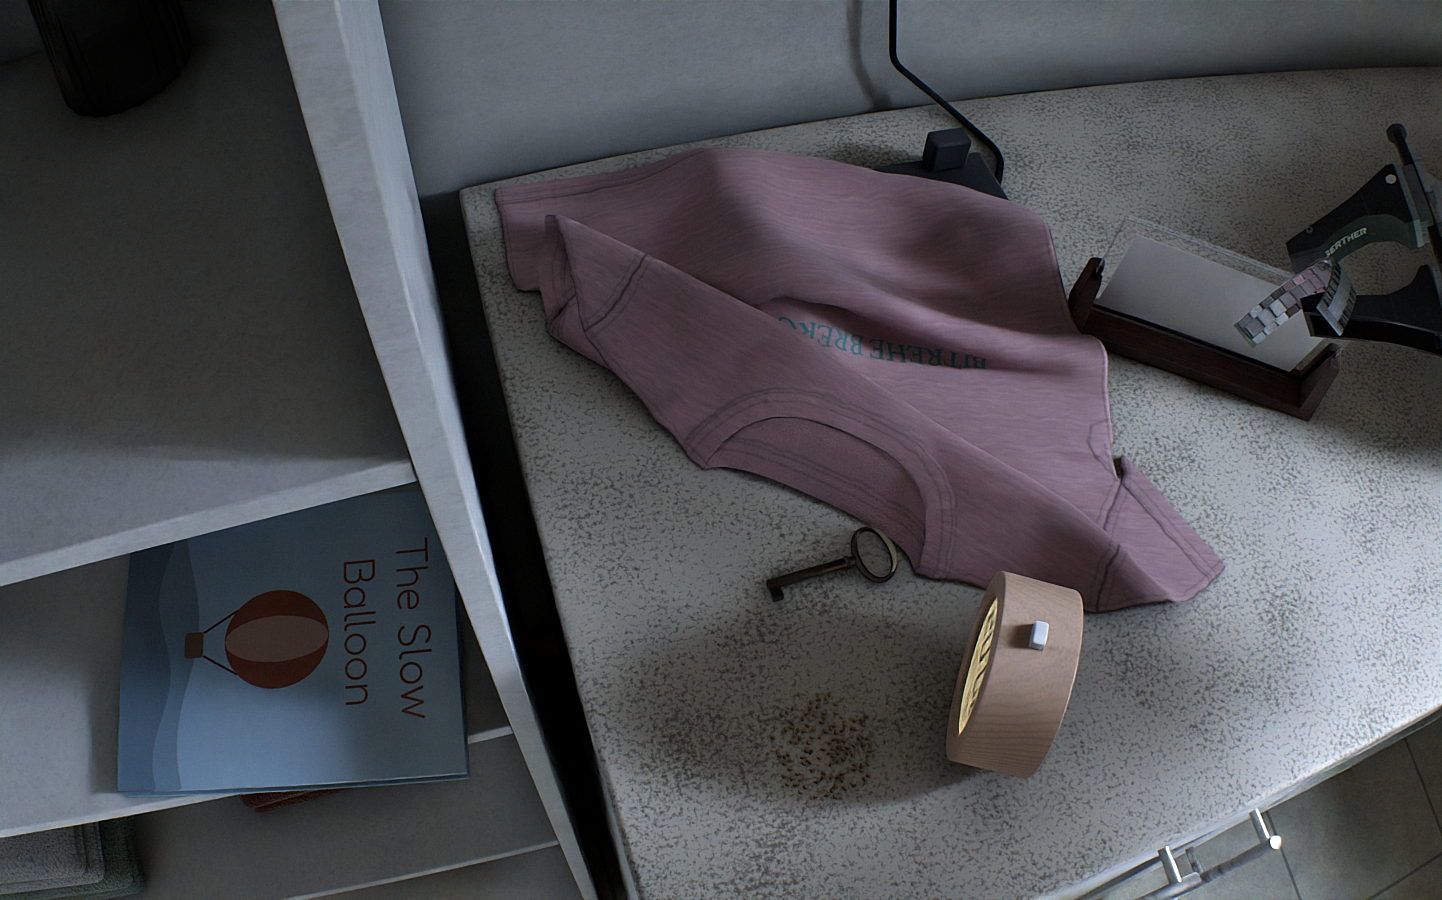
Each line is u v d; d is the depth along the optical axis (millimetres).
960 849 575
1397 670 627
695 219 749
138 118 528
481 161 800
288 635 713
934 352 726
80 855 845
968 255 742
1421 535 677
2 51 551
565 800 999
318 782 665
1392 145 884
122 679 690
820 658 628
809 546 663
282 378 446
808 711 613
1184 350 733
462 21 688
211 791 668
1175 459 701
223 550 742
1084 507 676
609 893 1411
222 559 739
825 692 619
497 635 579
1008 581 556
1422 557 669
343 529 754
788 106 841
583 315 712
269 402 440
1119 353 739
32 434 430
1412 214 512
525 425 698
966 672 611
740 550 660
